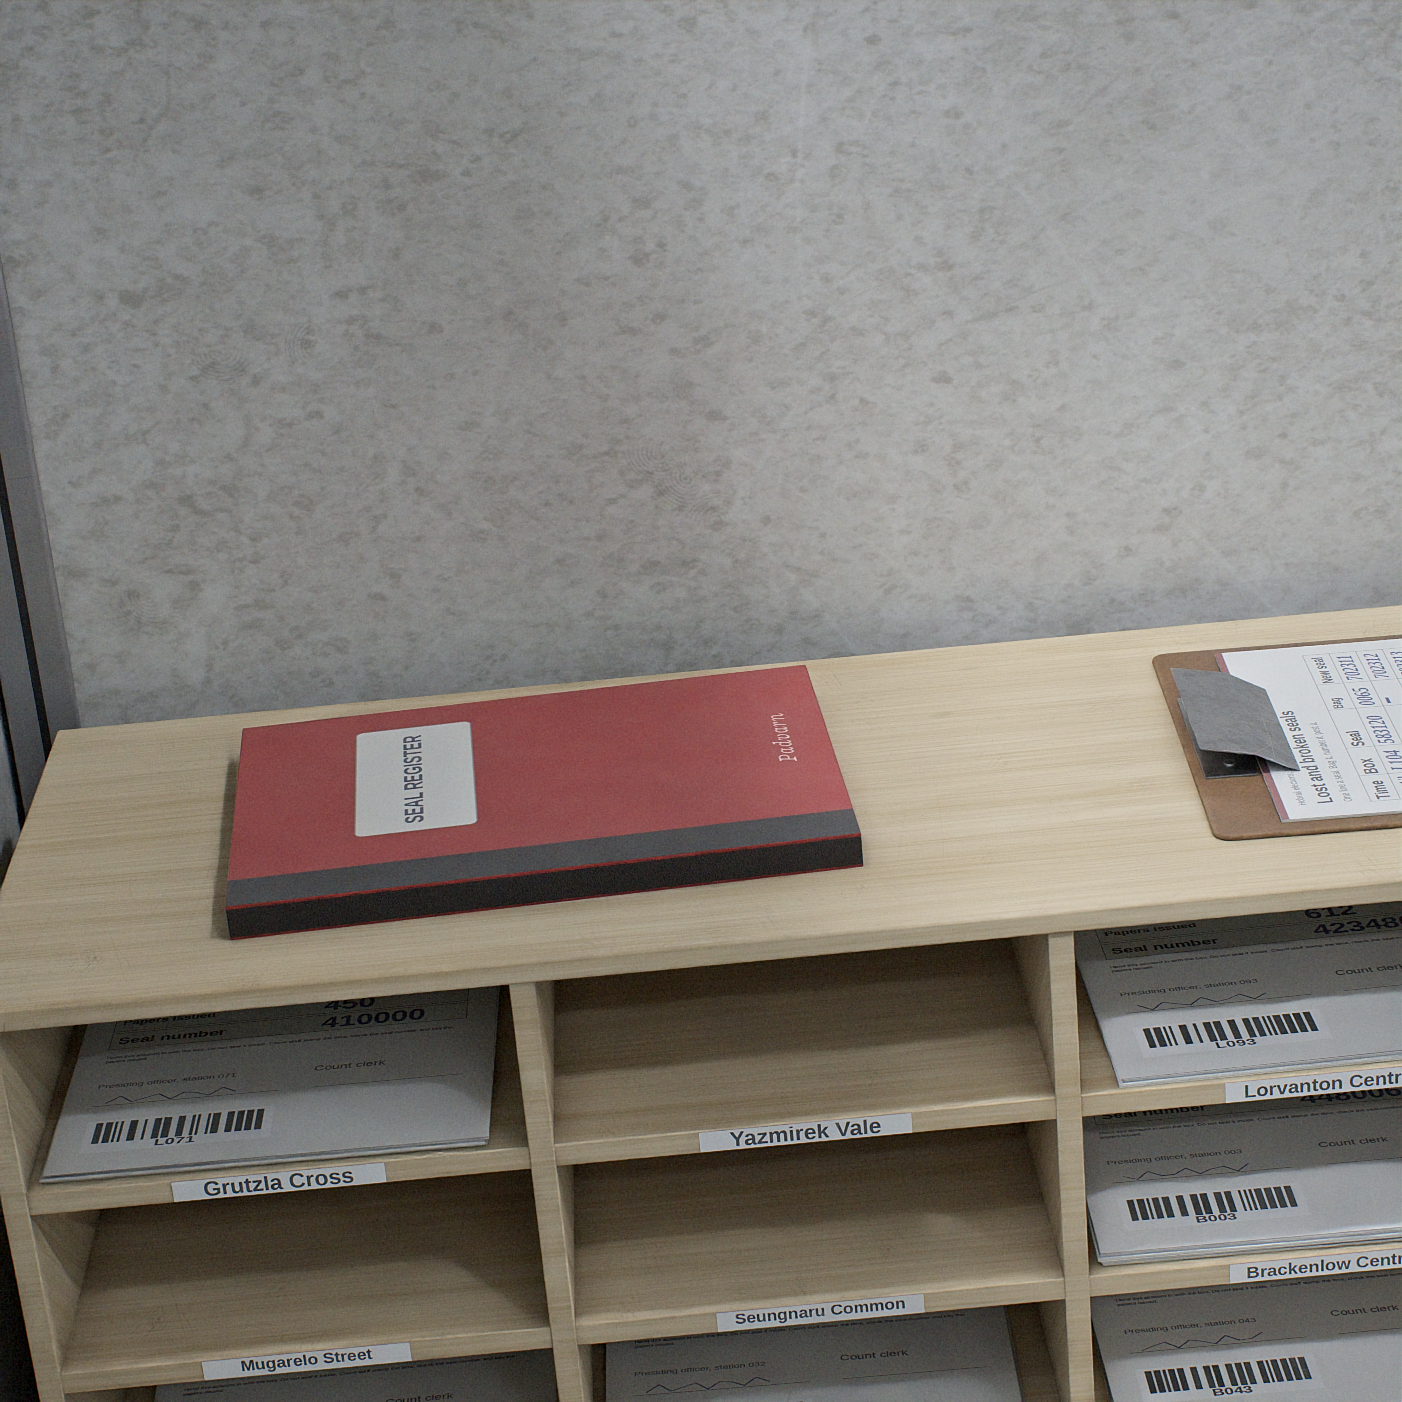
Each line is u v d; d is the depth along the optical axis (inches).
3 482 69.20
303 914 59.74
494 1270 63.26
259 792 64.20
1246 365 69.53
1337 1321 65.67
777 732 64.79
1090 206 68.05
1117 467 70.29
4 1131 59.14
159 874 62.73
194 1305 63.01
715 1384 65.58
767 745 64.24
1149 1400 63.74
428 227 67.64
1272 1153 64.25
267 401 68.94
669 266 68.17
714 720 65.62
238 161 66.94
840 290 68.52
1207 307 69.00
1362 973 62.83
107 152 66.76
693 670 71.70
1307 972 63.06
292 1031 64.25
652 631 71.31
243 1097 61.95
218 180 67.08
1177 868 59.29
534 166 67.24
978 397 69.55
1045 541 70.88
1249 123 67.51
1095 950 64.63
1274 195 68.12
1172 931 65.11
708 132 67.11
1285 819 60.40
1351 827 60.04
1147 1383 64.26
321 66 66.26
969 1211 63.79
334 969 58.39
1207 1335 65.60
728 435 69.65
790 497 70.25
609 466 69.81
